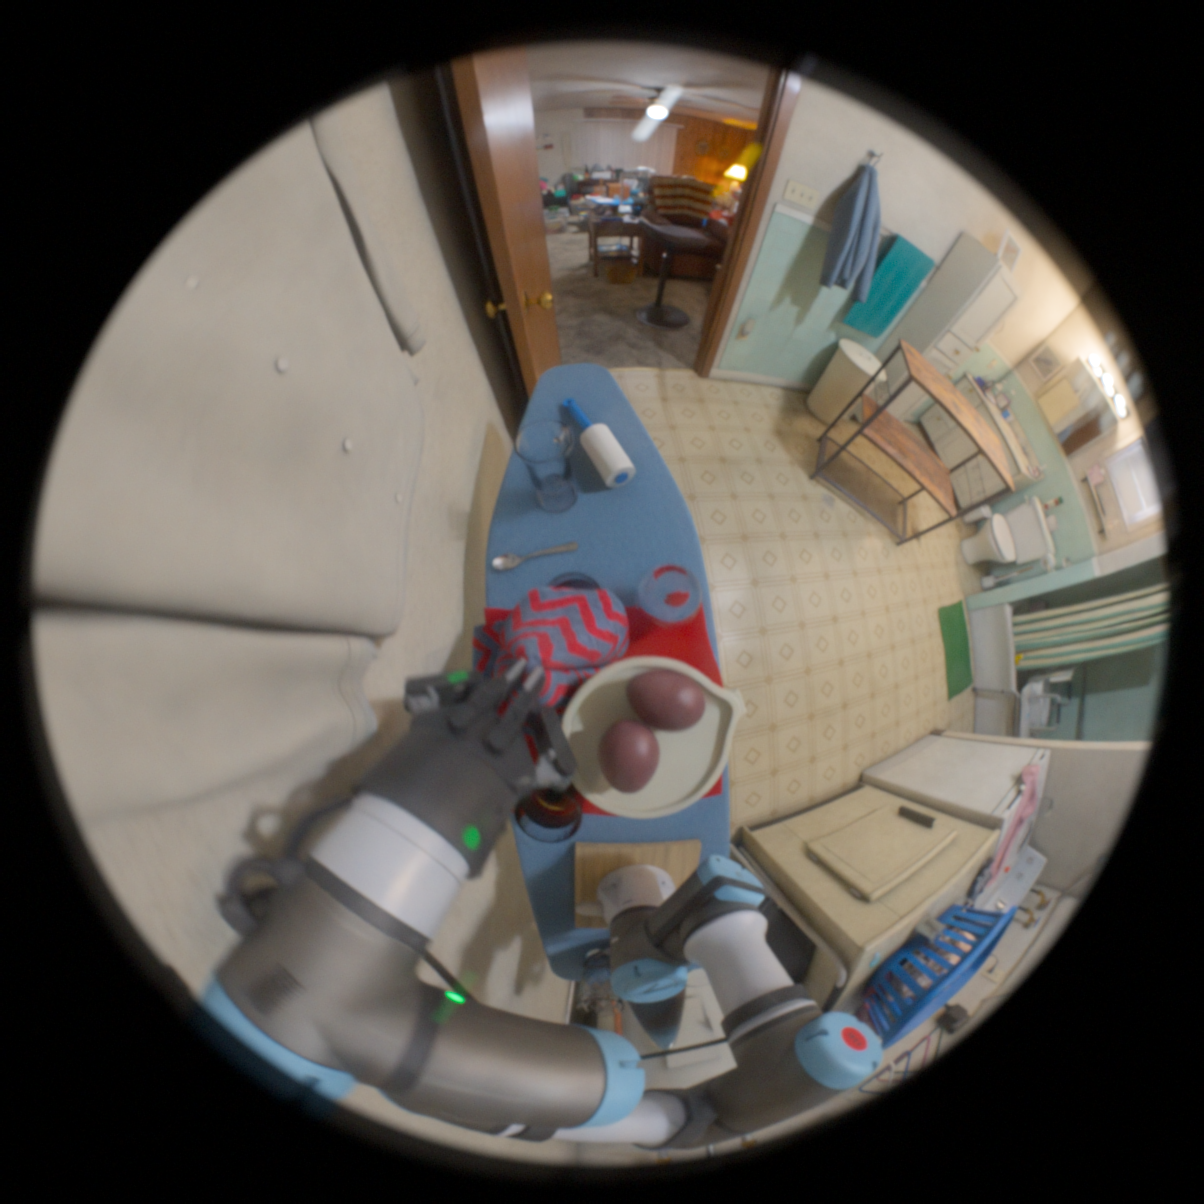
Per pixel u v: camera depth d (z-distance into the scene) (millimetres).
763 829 1051
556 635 316
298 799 136
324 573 162
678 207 1320
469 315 527
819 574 1374
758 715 1256
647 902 307
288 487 134
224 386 56
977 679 1204
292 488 138
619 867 385
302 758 125
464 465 579
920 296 536
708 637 468
